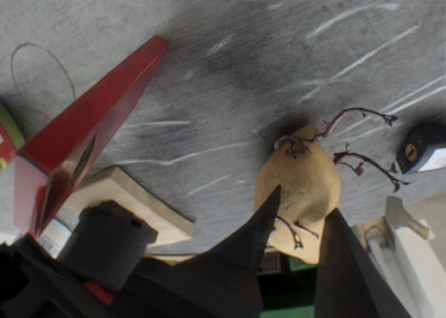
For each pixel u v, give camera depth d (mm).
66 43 137
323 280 64
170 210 161
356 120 129
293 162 106
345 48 119
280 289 1280
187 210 165
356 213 150
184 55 129
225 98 133
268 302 1207
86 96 64
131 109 127
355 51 119
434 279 662
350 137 132
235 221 163
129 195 146
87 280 97
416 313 790
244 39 124
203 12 122
